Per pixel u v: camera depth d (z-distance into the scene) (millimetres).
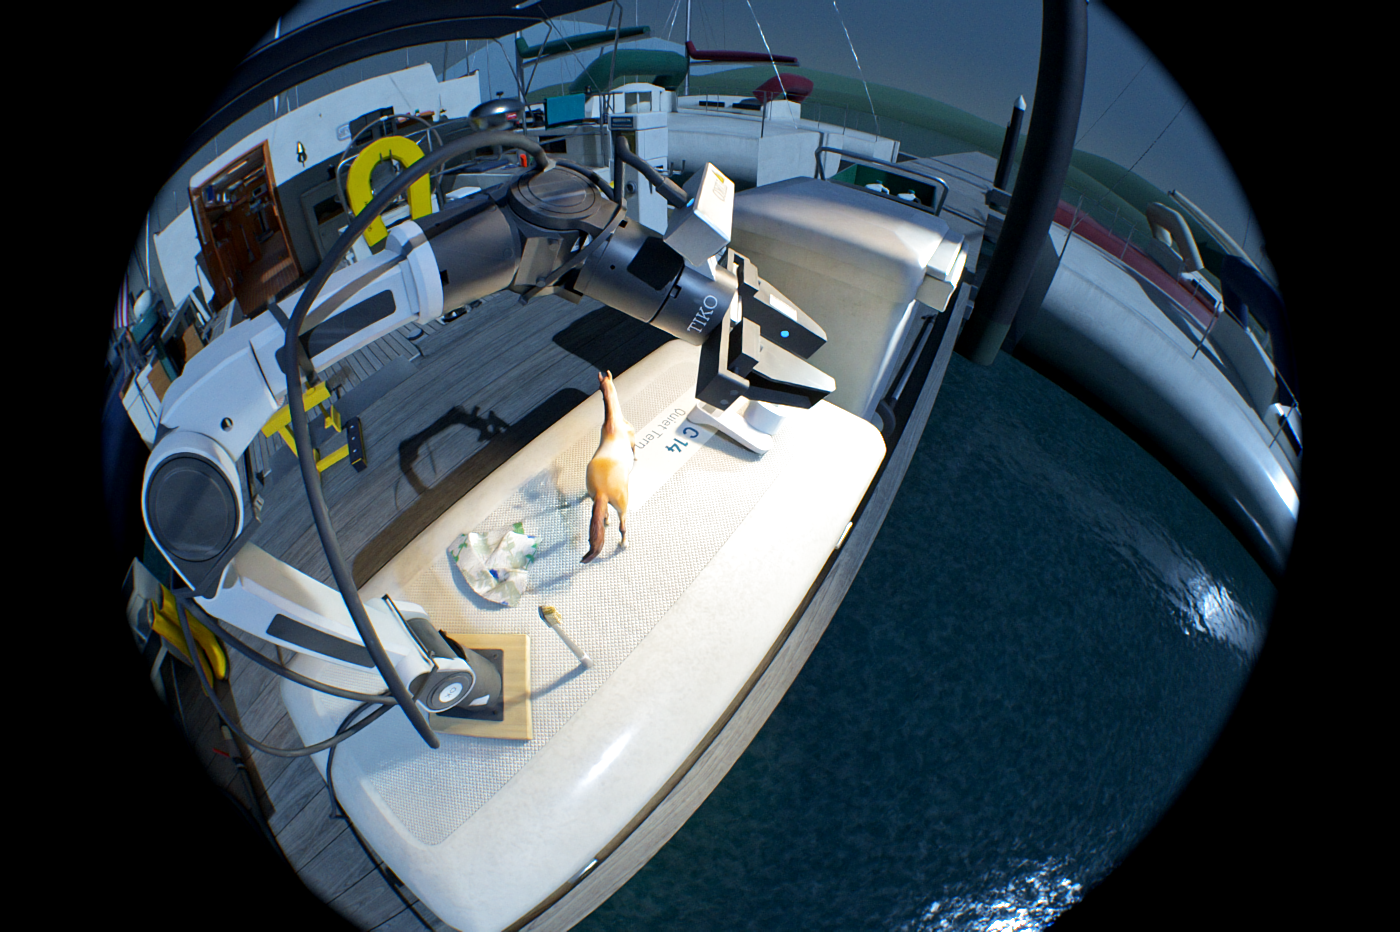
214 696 82
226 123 815
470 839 269
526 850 283
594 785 355
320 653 176
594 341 1932
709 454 665
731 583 527
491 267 193
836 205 812
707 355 257
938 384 1704
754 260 891
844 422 735
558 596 497
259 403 113
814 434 703
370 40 1309
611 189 239
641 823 700
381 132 2003
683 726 431
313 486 107
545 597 494
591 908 480
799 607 1111
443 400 1642
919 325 2183
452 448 1460
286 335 111
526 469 637
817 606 1043
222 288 1927
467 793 309
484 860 255
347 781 271
